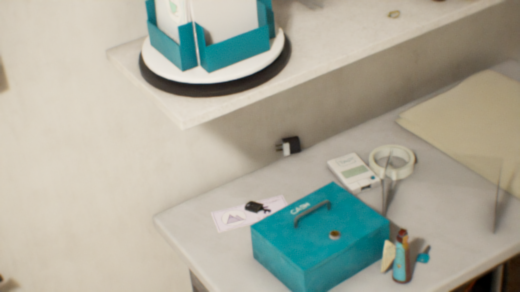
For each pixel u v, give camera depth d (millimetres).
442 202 1838
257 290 1676
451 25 2136
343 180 1899
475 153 1949
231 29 1519
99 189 1803
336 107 2057
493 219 1784
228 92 1493
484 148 1961
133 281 1971
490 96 2097
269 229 1687
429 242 1745
